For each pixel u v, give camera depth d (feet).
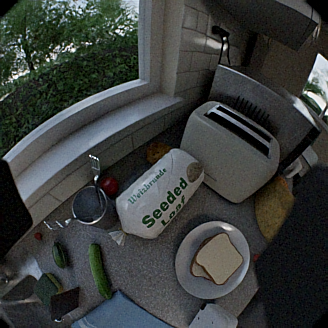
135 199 0.733
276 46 2.757
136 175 1.292
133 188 0.790
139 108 1.188
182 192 0.819
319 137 3.456
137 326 0.480
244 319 0.585
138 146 1.480
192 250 0.892
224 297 0.647
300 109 0.696
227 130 0.817
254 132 0.846
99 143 0.910
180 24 0.679
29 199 0.610
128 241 0.934
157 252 0.899
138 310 0.583
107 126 1.014
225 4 0.502
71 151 0.844
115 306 0.556
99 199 0.866
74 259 0.773
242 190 0.936
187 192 0.842
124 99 1.179
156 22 0.707
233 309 0.554
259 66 2.676
